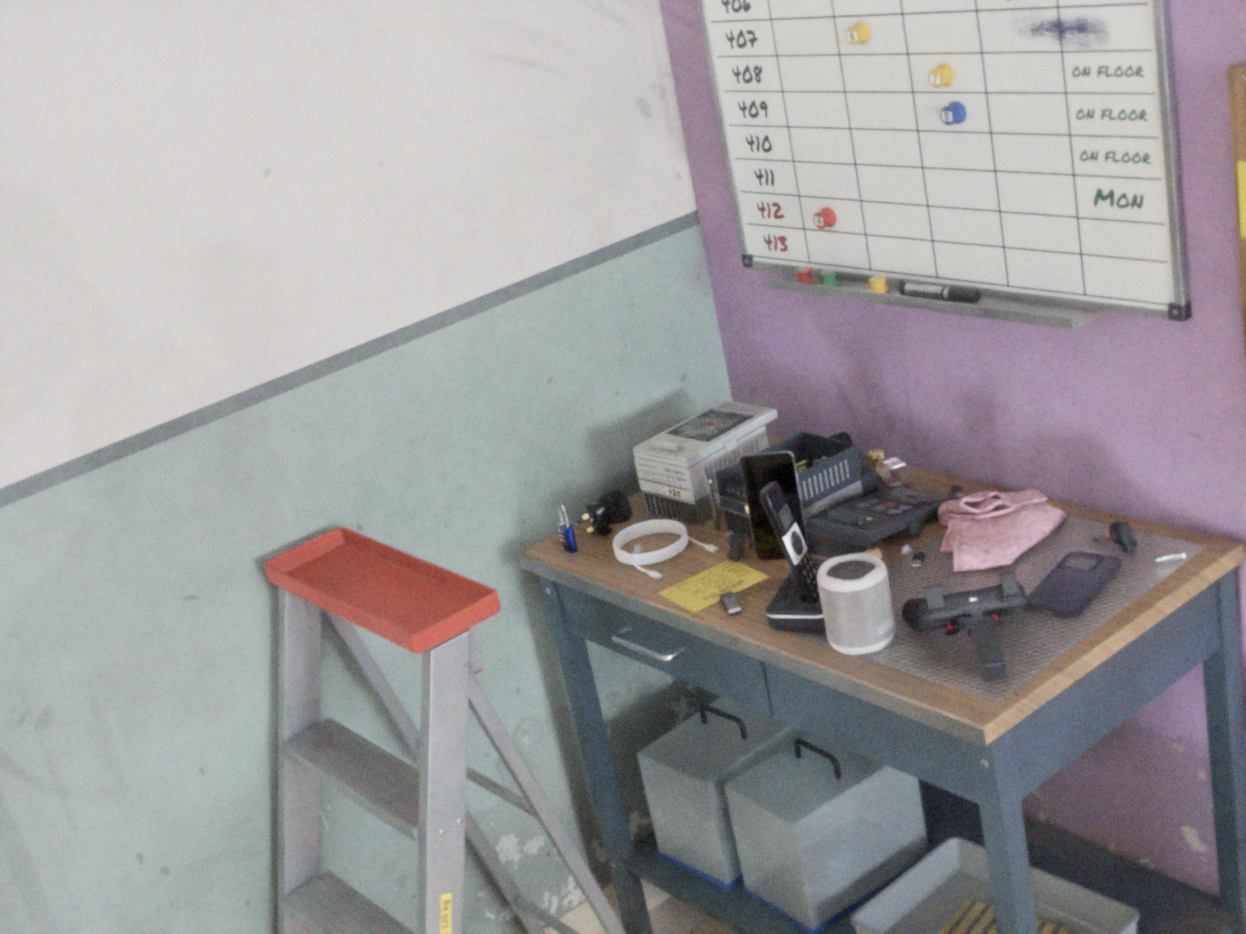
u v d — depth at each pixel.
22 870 2.223
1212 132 1.957
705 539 2.465
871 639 2.043
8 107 2.035
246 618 2.364
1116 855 2.514
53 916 2.262
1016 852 1.961
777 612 2.142
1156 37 1.946
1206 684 2.216
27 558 2.151
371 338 2.408
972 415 2.440
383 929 2.302
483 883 2.721
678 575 2.371
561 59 2.527
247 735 2.398
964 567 2.199
